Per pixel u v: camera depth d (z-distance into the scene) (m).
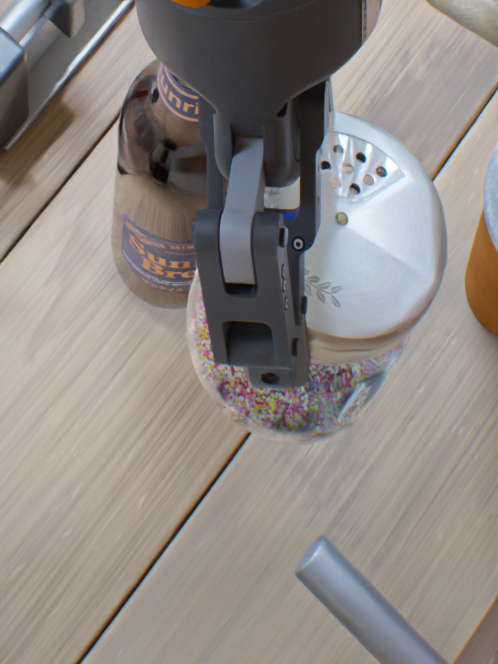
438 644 0.752
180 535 0.764
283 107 0.481
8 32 0.783
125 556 0.759
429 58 0.859
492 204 0.716
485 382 0.798
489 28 0.300
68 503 0.767
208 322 0.492
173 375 0.792
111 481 0.772
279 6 0.446
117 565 0.758
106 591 0.753
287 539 0.766
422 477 0.780
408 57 0.859
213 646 0.746
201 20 0.453
